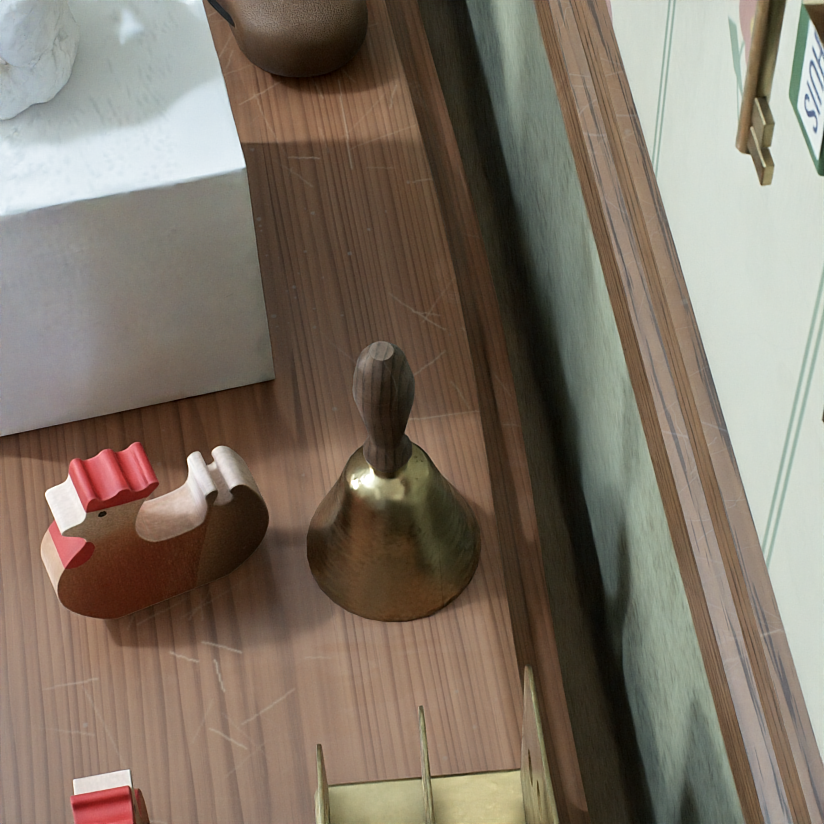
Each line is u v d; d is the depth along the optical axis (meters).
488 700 0.755
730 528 0.552
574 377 0.840
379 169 0.896
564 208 0.803
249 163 0.900
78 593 0.752
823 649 0.495
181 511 0.755
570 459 0.885
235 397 0.832
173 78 0.752
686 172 0.573
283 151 0.903
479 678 0.760
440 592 0.771
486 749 0.745
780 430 0.507
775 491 0.521
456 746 0.745
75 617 0.778
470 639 0.769
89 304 0.768
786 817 0.518
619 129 0.631
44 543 0.747
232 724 0.752
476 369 0.841
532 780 0.683
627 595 0.782
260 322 0.801
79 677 0.764
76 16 0.771
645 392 0.602
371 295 0.859
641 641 0.764
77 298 0.764
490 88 0.980
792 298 0.478
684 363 0.582
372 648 0.768
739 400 0.548
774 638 0.532
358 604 0.771
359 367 0.693
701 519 0.567
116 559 0.745
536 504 1.029
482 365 0.845
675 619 0.688
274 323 0.852
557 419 0.908
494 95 0.969
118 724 0.753
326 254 0.871
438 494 0.754
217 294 0.782
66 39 0.739
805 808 0.509
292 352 0.843
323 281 0.863
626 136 0.628
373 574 0.761
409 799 0.730
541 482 0.996
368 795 0.731
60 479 0.812
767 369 0.512
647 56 0.604
